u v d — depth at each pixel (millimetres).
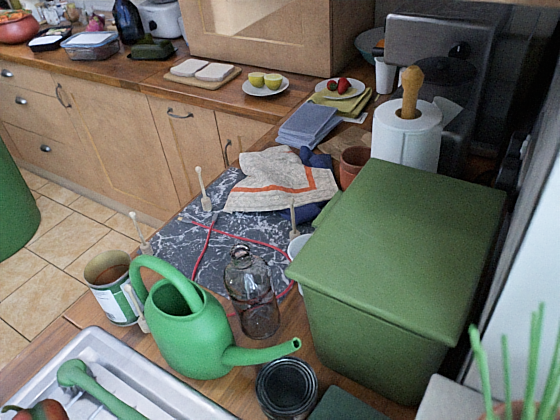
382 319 439
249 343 655
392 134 642
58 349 676
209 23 1471
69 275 2038
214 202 922
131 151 1817
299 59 1353
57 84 1805
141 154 1786
